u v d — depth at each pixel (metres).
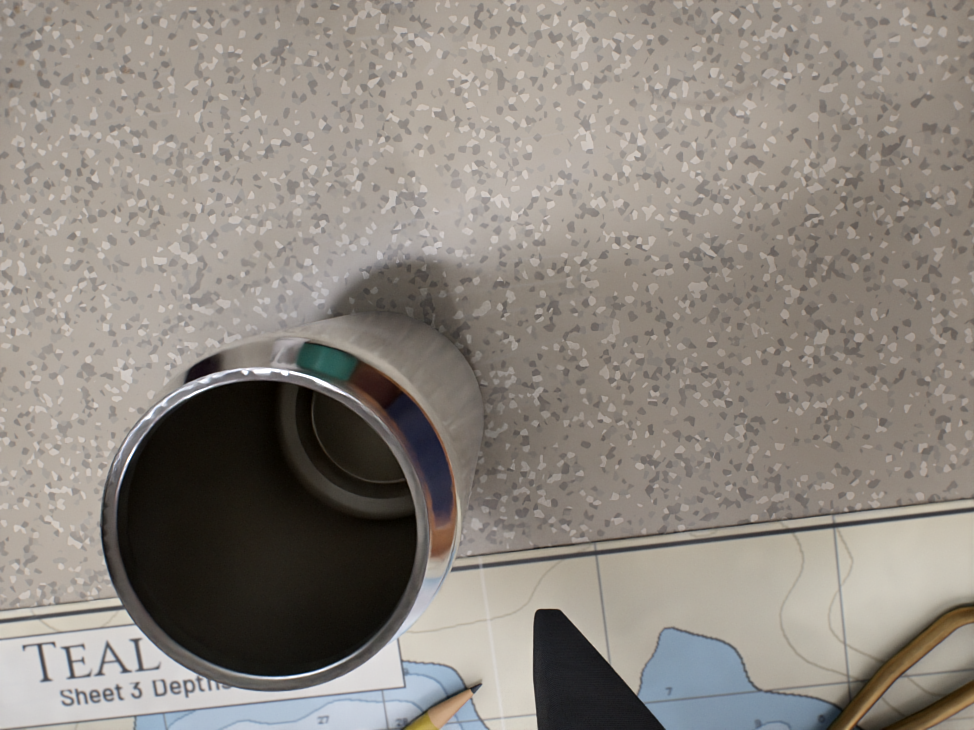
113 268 0.256
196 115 0.250
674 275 0.248
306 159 0.249
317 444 0.258
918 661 0.256
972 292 0.244
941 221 0.242
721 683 0.260
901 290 0.245
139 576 0.142
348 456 0.251
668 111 0.243
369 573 0.204
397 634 0.149
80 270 0.257
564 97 0.244
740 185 0.244
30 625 0.270
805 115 0.241
